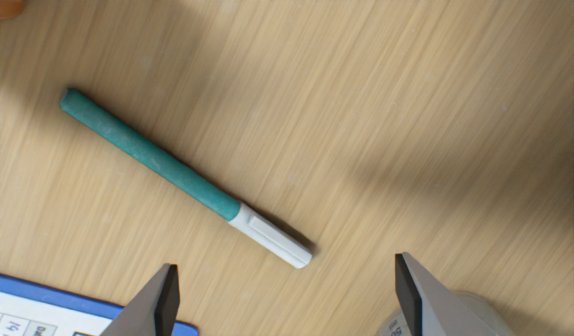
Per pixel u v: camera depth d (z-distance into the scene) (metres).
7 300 0.390
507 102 0.378
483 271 0.440
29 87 0.333
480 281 0.444
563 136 0.396
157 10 0.323
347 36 0.344
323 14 0.336
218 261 0.404
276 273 0.415
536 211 0.421
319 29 0.340
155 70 0.338
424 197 0.403
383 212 0.404
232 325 0.431
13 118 0.339
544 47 0.364
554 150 0.400
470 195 0.407
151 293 0.197
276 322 0.435
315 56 0.347
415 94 0.367
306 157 0.377
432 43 0.353
